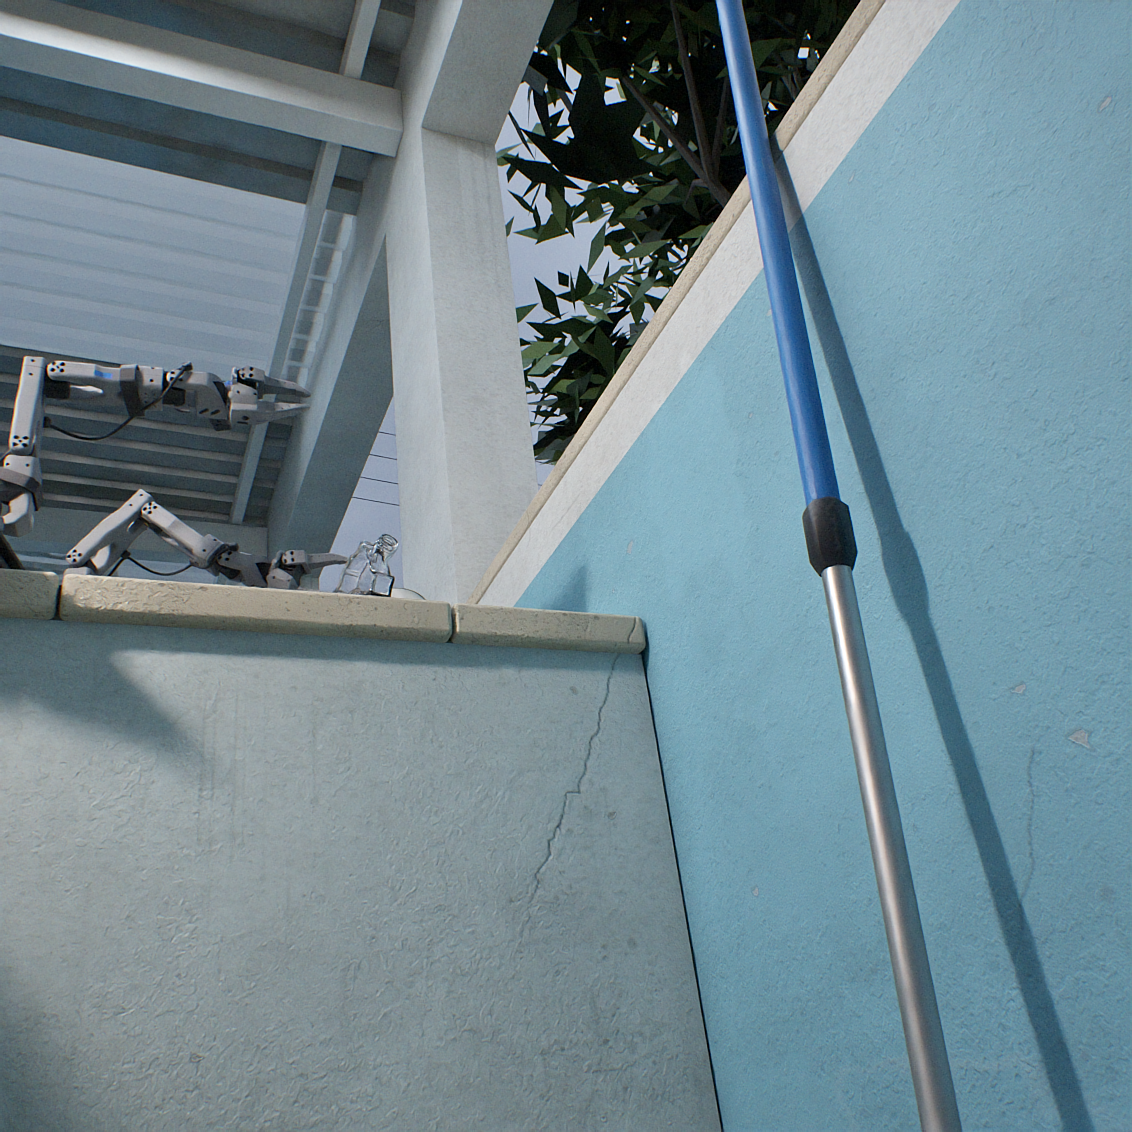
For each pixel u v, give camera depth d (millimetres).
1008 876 853
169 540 1527
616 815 1329
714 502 1326
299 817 1181
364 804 1216
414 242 2939
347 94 3177
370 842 1197
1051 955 809
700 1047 1225
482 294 2761
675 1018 1231
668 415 1459
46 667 1157
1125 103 813
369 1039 1098
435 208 2854
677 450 1427
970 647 912
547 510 1844
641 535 1503
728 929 1216
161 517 1492
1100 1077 762
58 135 3419
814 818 1088
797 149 1223
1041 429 861
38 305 4040
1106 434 803
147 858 1102
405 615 1326
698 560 1350
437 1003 1140
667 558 1426
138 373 1331
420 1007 1132
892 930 802
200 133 3464
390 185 3303
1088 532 811
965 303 953
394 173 3264
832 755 1070
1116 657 779
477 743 1306
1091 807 788
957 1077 884
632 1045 1197
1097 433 811
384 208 3357
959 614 927
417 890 1191
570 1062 1162
